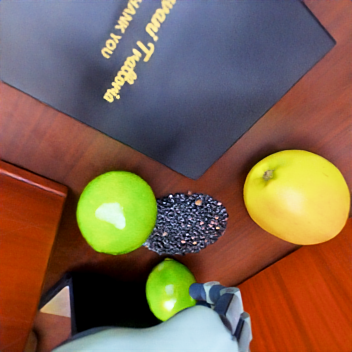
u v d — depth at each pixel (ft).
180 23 0.463
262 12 0.466
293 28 0.488
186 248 0.956
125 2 0.436
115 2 0.435
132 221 0.576
